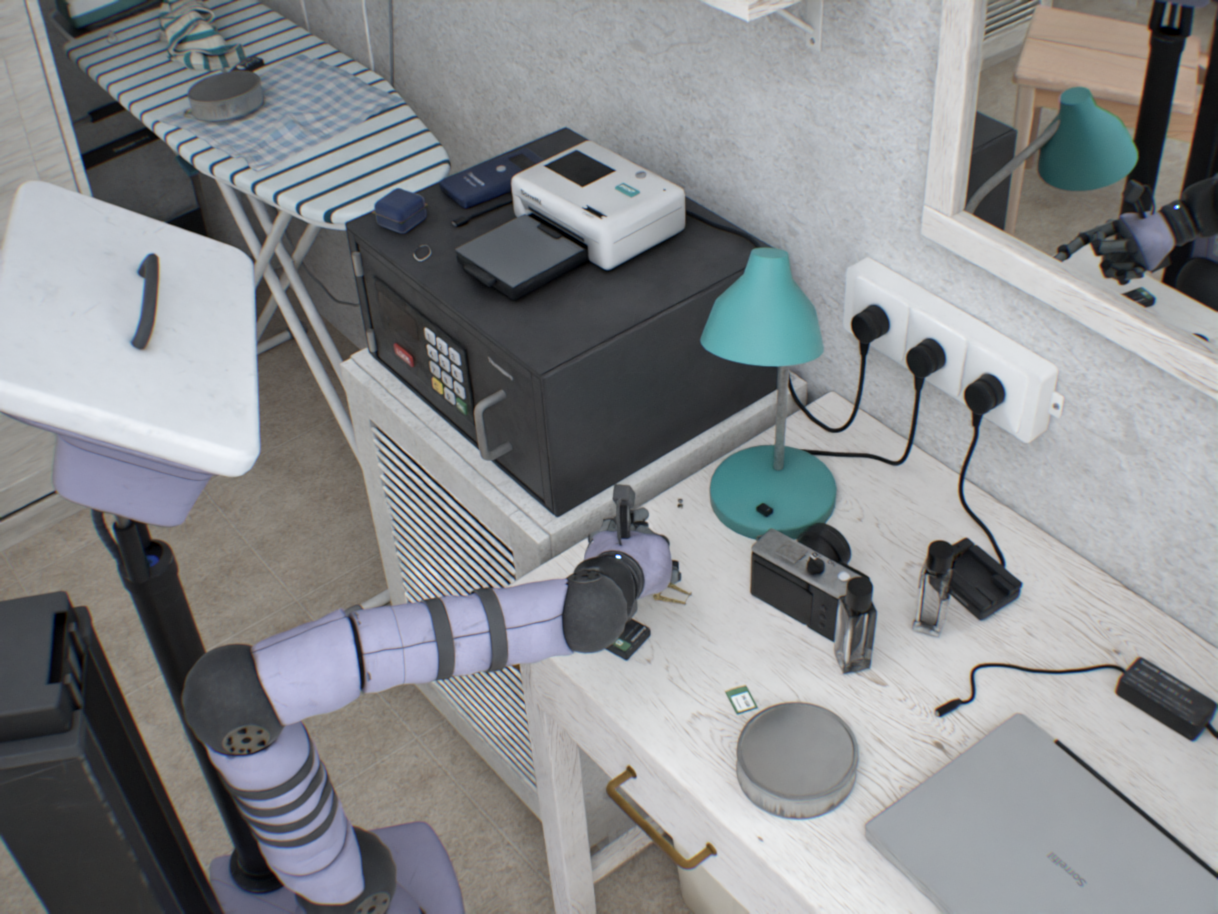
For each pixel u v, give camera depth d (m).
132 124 3.120
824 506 1.652
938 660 1.495
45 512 2.772
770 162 1.747
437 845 1.743
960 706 1.446
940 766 1.391
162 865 1.391
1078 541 1.601
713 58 1.743
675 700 1.472
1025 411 1.532
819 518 1.643
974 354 1.552
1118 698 1.441
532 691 1.678
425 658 1.250
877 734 1.425
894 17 1.470
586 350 1.581
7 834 1.232
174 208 3.301
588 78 1.983
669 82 1.837
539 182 1.733
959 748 1.406
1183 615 1.512
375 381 1.905
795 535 1.638
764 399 1.837
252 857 1.671
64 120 2.365
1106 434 1.493
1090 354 1.461
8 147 2.337
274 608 2.605
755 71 1.691
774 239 1.810
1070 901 1.238
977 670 1.481
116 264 1.221
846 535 1.644
